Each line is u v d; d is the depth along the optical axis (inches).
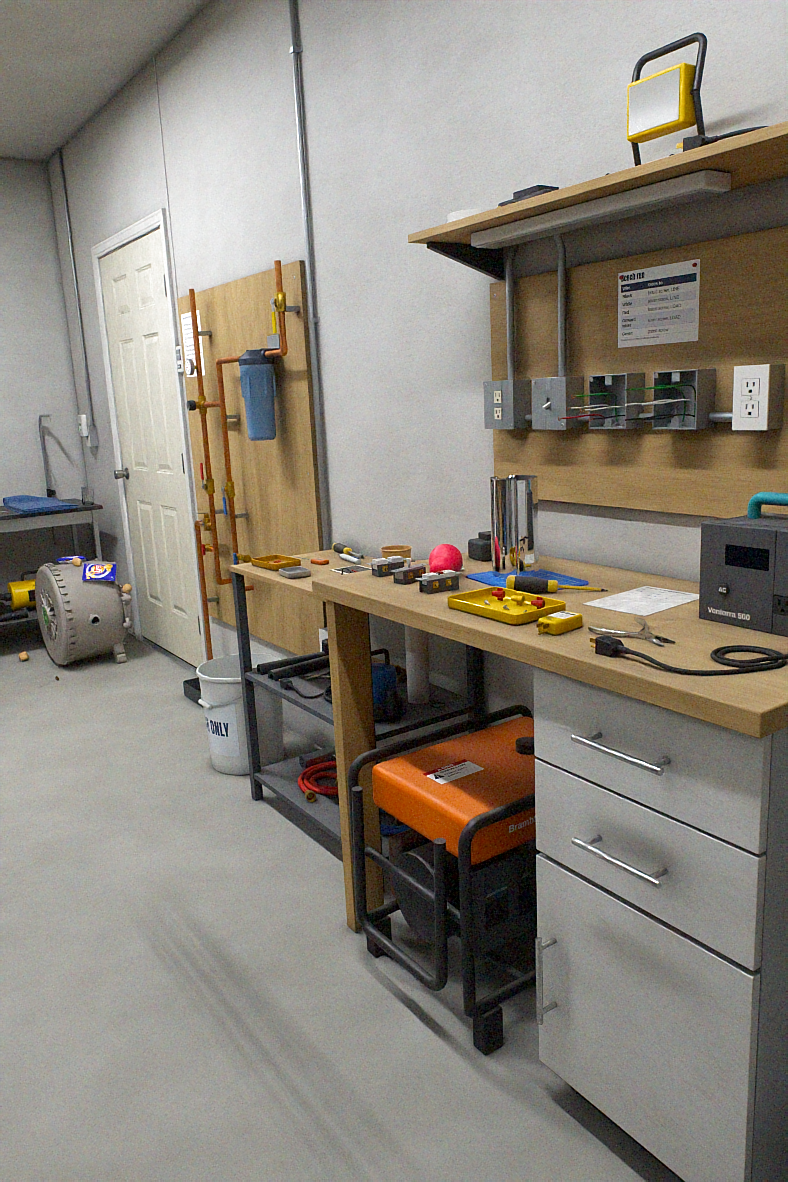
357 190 101.32
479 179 84.51
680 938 51.04
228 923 88.75
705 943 49.55
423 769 76.28
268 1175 59.71
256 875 97.44
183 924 88.96
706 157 53.46
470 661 95.37
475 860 67.76
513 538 74.29
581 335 76.13
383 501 107.36
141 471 179.21
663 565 73.84
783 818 46.35
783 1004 49.40
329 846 102.94
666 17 65.38
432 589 71.48
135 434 178.66
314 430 118.13
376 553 110.60
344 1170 59.80
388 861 75.49
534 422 79.35
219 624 157.77
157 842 105.88
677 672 49.09
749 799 45.56
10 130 174.76
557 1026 61.89
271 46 111.64
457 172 86.90
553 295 78.04
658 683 47.96
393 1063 69.13
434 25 86.21
